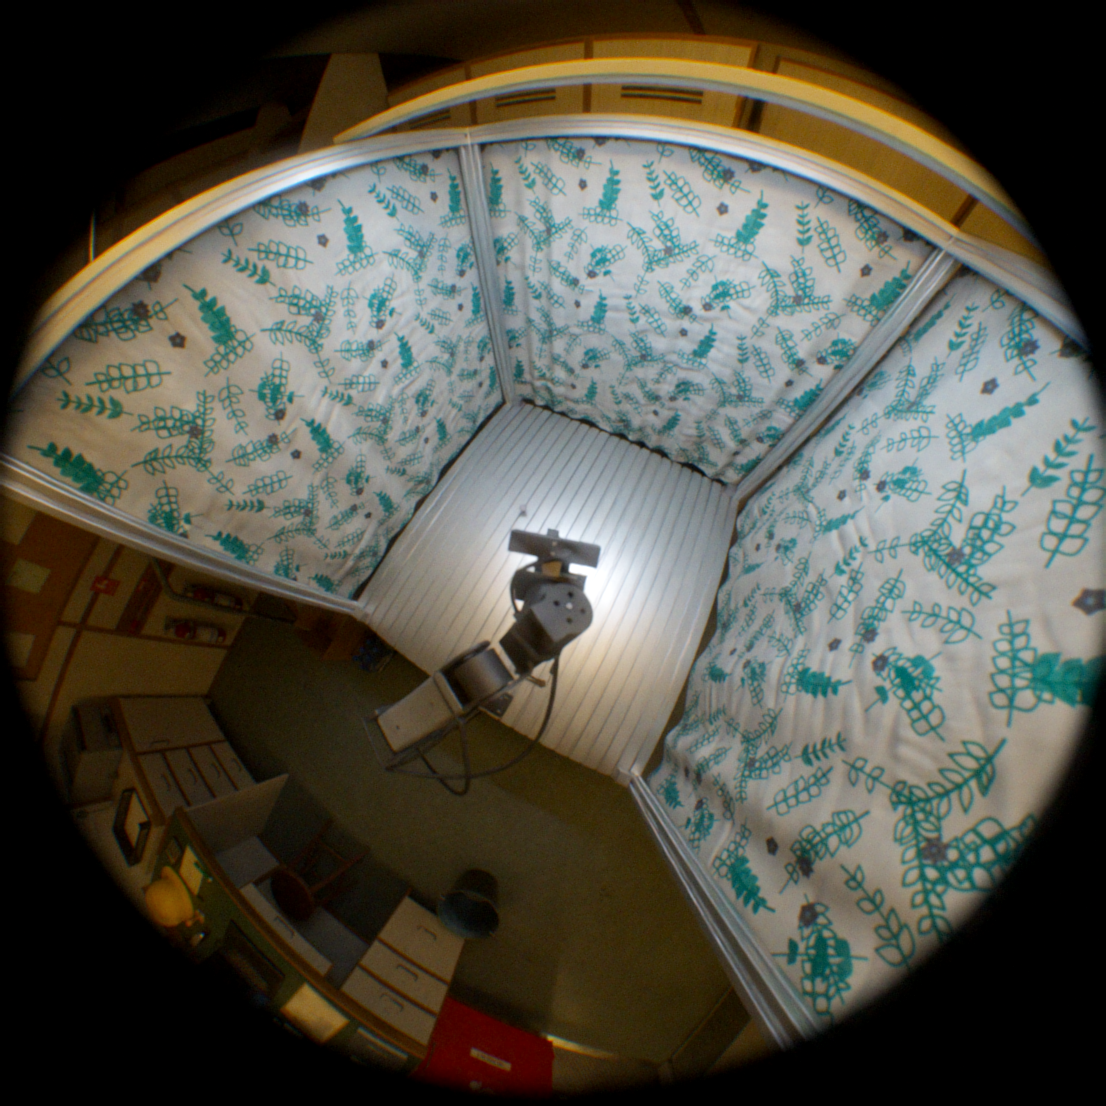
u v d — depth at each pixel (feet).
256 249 0.741
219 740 3.369
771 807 0.858
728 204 1.094
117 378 0.466
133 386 0.545
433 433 3.004
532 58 0.790
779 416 2.219
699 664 2.422
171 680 3.159
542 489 3.319
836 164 0.536
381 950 1.619
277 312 1.049
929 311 0.779
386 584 2.880
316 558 2.156
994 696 0.292
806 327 1.466
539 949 2.516
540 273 2.169
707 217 1.218
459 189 1.460
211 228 0.511
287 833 3.116
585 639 2.663
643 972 2.182
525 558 2.993
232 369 0.976
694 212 1.230
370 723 4.307
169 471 0.850
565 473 3.404
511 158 1.272
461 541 3.075
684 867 0.886
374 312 1.636
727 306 1.711
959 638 0.475
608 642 2.651
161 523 0.886
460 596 2.836
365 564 2.789
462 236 1.813
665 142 0.901
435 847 3.398
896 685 0.636
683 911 2.759
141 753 1.772
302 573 2.082
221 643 4.339
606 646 2.635
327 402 1.686
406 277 1.658
